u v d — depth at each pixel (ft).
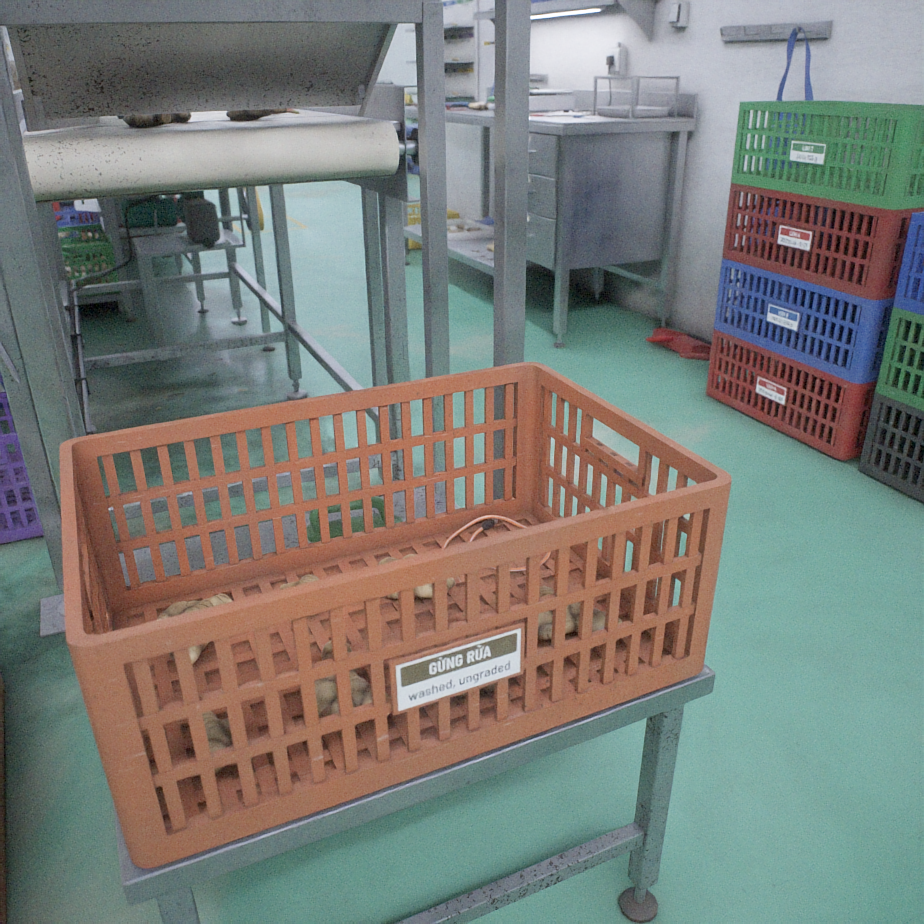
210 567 3.339
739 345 8.508
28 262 2.862
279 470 3.299
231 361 10.426
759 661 5.060
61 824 3.989
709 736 4.496
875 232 6.770
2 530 6.371
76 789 4.191
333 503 3.465
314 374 9.938
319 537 4.410
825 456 7.707
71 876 3.722
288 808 2.311
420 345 10.924
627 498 3.145
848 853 3.790
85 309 12.872
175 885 2.247
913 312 6.567
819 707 4.681
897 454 6.981
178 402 9.156
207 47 4.034
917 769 4.241
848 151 6.835
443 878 3.717
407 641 2.265
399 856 3.826
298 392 9.234
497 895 3.048
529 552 2.316
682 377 9.702
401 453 6.088
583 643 2.575
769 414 8.328
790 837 3.882
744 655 5.115
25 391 4.869
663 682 2.816
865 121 6.631
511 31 3.267
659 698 2.843
